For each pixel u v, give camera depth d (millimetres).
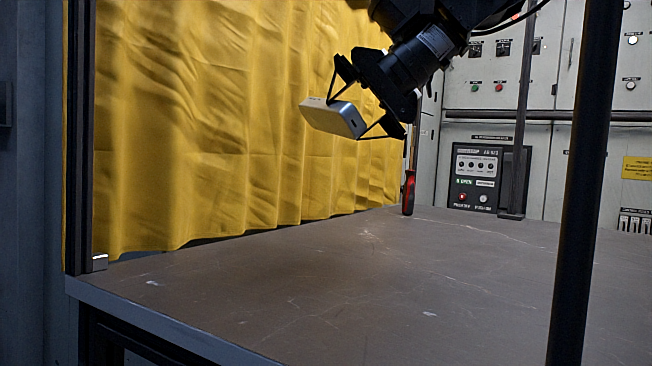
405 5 510
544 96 1739
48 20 894
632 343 387
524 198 1788
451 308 446
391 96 506
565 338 241
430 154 1881
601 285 566
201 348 360
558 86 1712
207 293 445
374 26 1085
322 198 940
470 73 1886
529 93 1768
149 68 573
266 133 781
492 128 1850
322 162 931
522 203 1788
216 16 663
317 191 930
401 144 1294
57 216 907
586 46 232
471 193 1877
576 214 236
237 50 695
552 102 1725
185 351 387
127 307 416
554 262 678
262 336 354
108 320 468
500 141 1835
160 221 595
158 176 589
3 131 912
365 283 511
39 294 948
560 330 242
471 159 1872
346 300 450
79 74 453
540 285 549
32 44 888
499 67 1824
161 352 410
